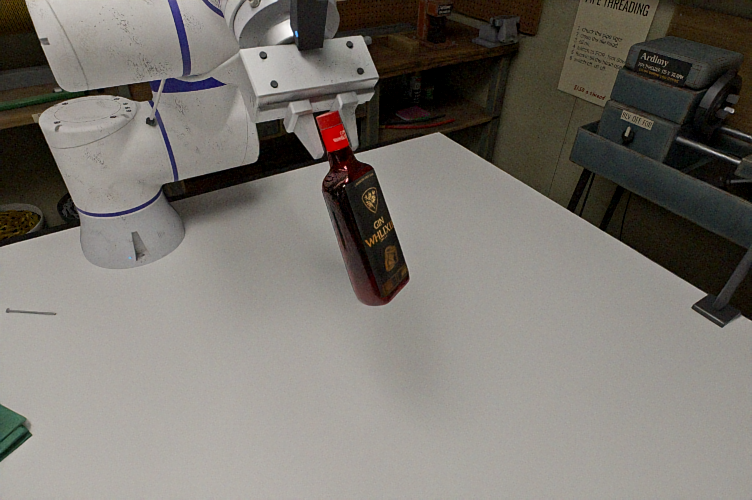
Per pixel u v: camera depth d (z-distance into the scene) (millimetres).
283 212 1113
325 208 1132
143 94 1668
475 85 2714
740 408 732
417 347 808
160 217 957
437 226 1088
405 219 1106
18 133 1900
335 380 751
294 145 2653
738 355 815
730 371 788
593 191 2304
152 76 503
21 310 839
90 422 682
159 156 872
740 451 677
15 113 1512
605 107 1634
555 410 720
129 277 923
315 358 783
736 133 1551
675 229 2032
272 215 1102
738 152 1651
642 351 816
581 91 2172
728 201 1357
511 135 2617
